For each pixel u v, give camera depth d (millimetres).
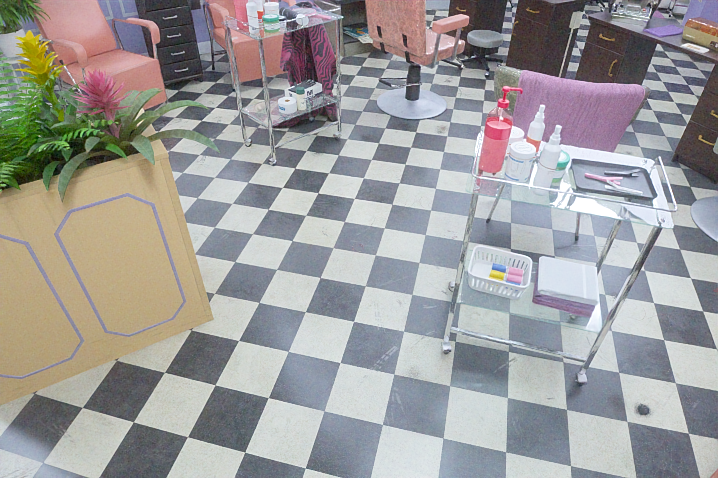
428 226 2795
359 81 4359
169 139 3535
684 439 1819
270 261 2560
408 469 1737
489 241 2700
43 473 1697
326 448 1794
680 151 3287
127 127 1605
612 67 3511
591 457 1770
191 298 2112
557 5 3752
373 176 3184
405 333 2208
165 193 1762
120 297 1913
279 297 2367
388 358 2103
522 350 2140
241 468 1731
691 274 2514
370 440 1819
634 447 1798
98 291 1844
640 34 3217
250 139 3541
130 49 4507
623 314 2302
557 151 1448
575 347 2153
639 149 3505
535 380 2023
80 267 1747
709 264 2574
